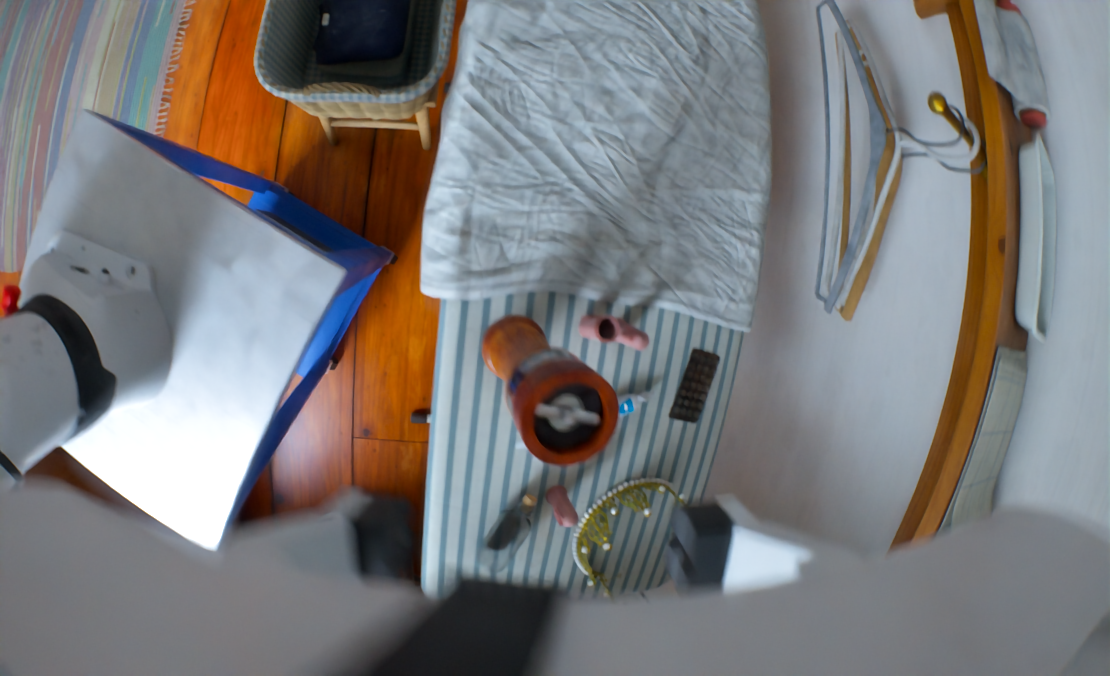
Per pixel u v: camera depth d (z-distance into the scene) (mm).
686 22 414
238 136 1090
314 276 388
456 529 490
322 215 998
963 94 266
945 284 340
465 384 456
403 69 709
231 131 1082
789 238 628
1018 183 173
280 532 69
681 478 533
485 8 377
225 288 374
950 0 218
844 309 459
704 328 494
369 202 1204
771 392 655
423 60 744
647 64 418
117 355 292
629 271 459
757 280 491
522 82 402
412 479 1391
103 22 867
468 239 420
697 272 474
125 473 385
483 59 388
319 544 74
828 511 491
